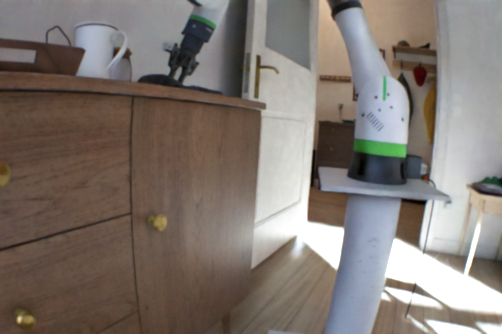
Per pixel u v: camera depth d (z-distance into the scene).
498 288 1.358
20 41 0.310
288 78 1.816
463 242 1.891
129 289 0.565
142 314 0.602
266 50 1.536
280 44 1.709
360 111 0.723
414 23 3.440
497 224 1.761
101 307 0.499
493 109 1.701
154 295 0.634
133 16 0.983
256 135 0.981
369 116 0.697
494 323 1.042
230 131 0.840
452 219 1.933
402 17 3.500
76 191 0.442
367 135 0.706
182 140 0.667
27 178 0.360
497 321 1.050
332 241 2.229
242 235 0.982
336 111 4.108
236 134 0.870
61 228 0.420
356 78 0.885
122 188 0.532
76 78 0.400
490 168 1.762
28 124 0.351
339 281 0.789
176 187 0.669
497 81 1.653
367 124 0.704
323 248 2.092
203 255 0.795
